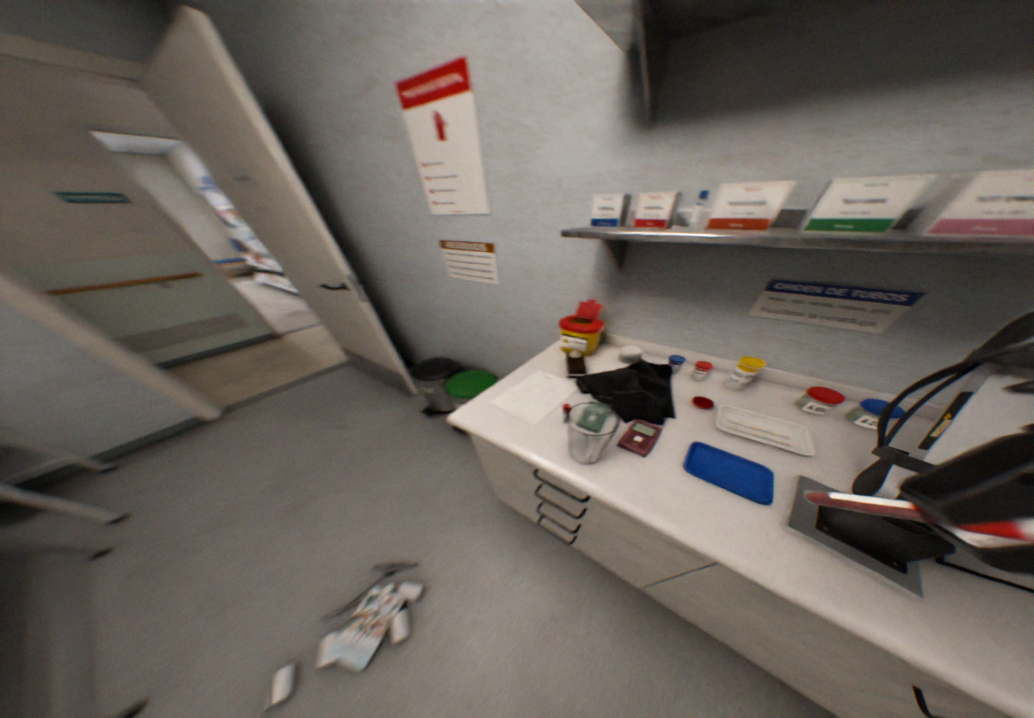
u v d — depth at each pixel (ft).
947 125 1.272
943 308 1.643
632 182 2.067
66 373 4.097
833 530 1.281
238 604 2.999
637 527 1.818
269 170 3.274
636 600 2.965
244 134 3.060
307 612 2.928
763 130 1.571
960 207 1.135
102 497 4.165
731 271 2.097
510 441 1.873
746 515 1.402
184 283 7.221
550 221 2.617
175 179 14.722
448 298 4.382
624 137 1.921
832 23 1.261
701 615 2.307
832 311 1.917
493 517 3.786
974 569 1.181
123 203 6.063
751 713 2.297
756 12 1.317
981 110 1.208
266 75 3.359
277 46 2.993
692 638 2.699
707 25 1.406
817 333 2.060
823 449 1.763
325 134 3.474
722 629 2.250
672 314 2.568
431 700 2.389
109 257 6.200
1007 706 0.875
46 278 5.724
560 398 2.269
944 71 1.197
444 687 2.453
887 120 1.344
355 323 5.230
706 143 1.726
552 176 2.344
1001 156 1.251
